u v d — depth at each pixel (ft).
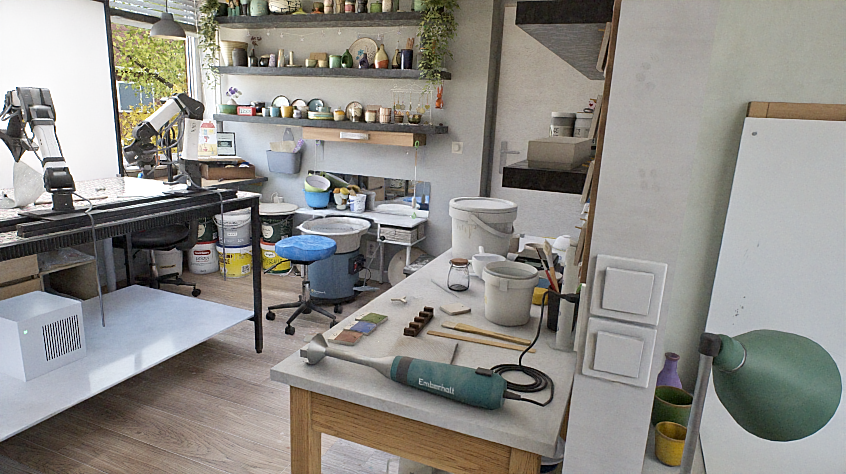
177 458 6.687
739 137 3.457
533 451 2.695
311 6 13.062
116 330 8.519
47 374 7.096
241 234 13.372
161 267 13.124
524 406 2.980
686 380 3.897
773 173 3.329
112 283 10.788
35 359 6.961
